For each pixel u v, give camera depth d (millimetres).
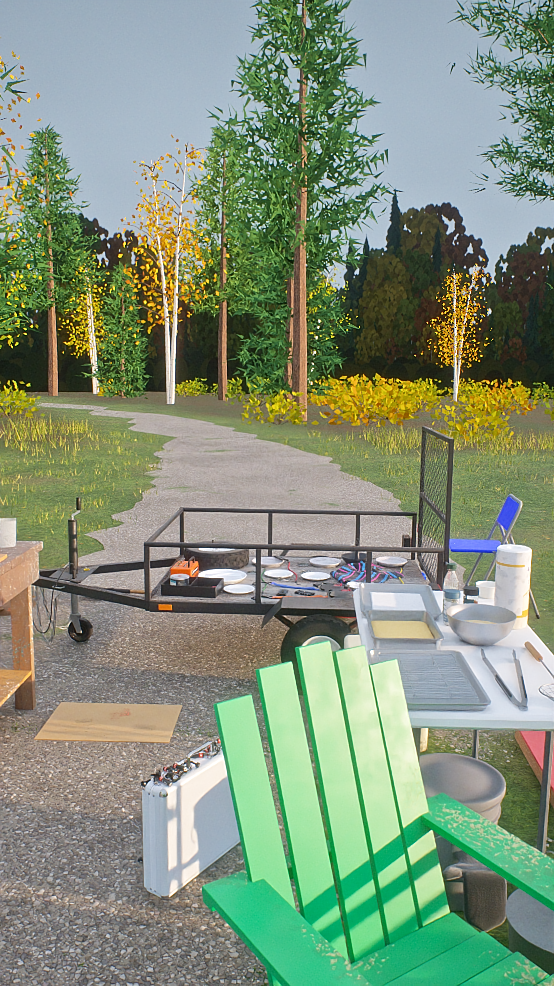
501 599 2742
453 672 2326
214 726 3630
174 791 2378
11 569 3369
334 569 4845
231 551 4783
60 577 4584
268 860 1634
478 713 2050
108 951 2194
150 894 2442
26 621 3710
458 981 1604
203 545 4062
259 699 3941
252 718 1697
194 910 2371
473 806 2294
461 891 2363
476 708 2059
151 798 2369
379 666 1908
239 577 4569
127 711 3768
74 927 2288
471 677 2248
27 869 2554
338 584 4358
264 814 1655
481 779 2439
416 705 2056
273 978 1575
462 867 2247
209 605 4108
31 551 3551
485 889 2185
